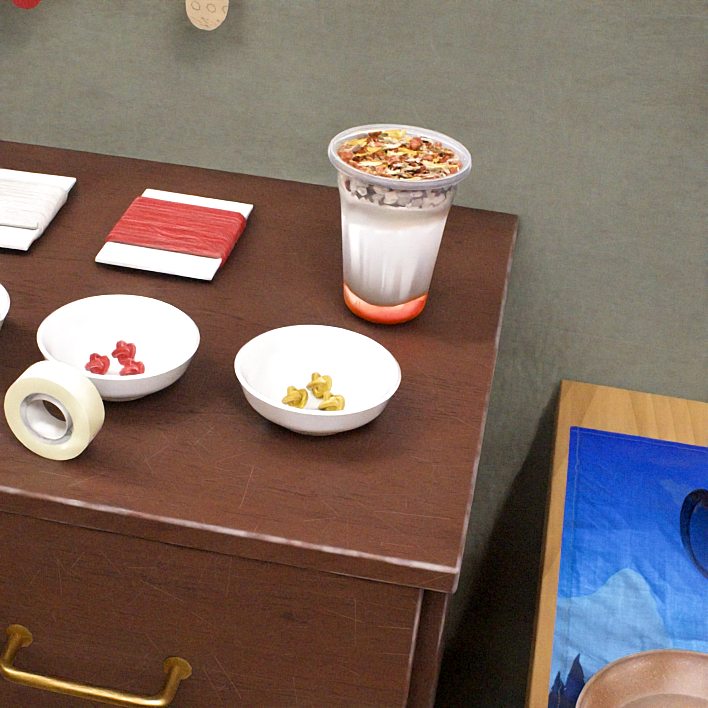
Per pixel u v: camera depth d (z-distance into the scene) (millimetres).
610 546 1026
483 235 1120
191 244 1035
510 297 1198
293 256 1065
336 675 835
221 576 811
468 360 961
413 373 942
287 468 842
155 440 855
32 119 1190
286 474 837
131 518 797
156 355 918
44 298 985
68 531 814
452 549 791
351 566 787
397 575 784
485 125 1125
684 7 1049
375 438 876
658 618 963
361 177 912
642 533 1041
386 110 1134
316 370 915
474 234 1120
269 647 832
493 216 1150
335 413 837
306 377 911
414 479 843
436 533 802
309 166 1170
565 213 1151
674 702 887
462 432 888
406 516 813
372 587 796
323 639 822
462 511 821
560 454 1122
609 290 1179
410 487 836
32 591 844
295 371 912
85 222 1085
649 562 1013
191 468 835
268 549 791
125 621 842
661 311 1180
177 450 848
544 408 1247
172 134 1176
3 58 1166
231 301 1002
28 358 919
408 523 808
